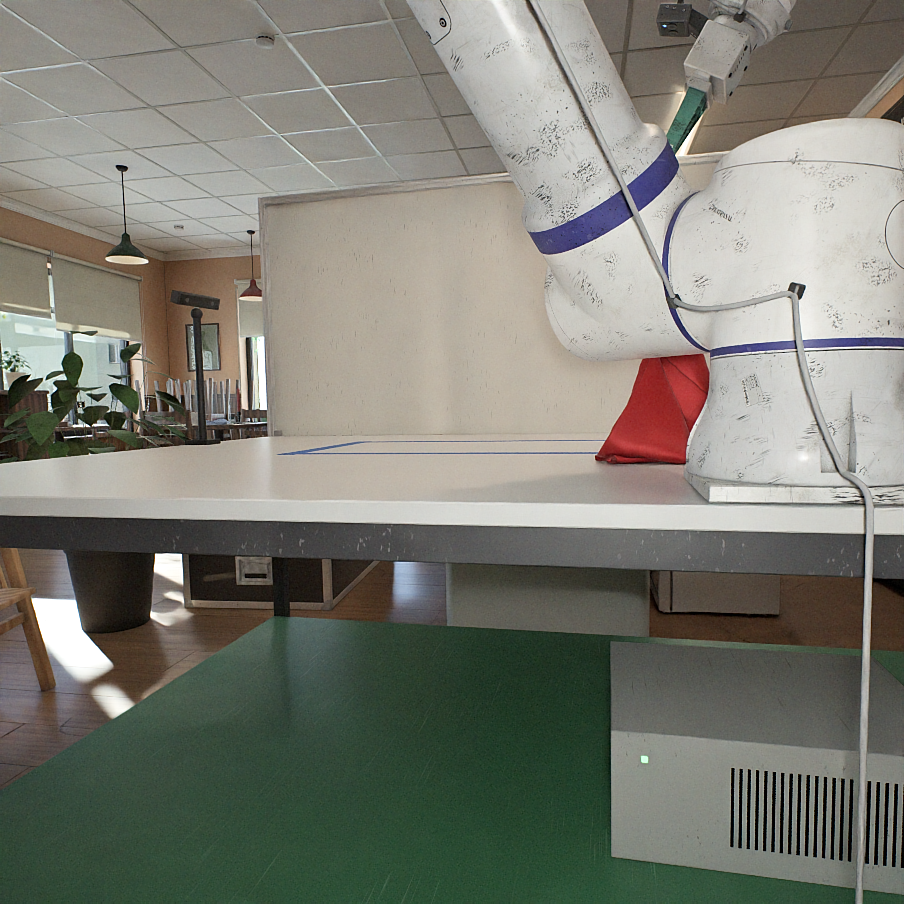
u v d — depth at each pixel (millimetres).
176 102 4320
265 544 632
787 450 526
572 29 568
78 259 7044
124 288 7805
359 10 3358
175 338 8647
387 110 4499
